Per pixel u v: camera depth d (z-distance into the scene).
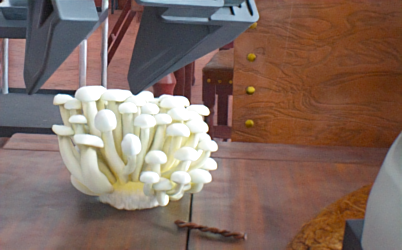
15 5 4.394
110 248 0.722
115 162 0.801
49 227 0.766
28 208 0.811
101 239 0.741
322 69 1.300
